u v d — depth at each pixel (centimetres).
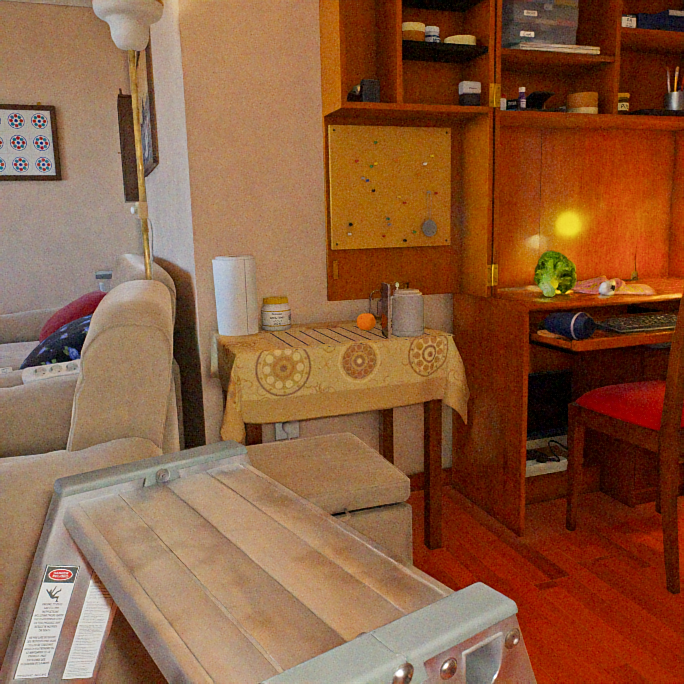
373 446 245.6
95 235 480.7
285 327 211.7
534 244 251.4
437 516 206.6
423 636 40.2
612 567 195.1
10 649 65.2
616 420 195.2
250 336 202.7
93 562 55.9
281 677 36.9
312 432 236.5
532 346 258.0
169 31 226.8
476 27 209.9
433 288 228.5
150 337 124.8
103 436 125.5
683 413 184.9
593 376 247.1
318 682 36.5
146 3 185.9
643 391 198.8
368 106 194.0
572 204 254.3
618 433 195.0
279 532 58.2
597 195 257.6
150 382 126.1
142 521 61.3
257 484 69.0
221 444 76.1
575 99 228.1
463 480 247.1
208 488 68.2
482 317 225.3
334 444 178.0
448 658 40.7
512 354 210.2
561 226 254.2
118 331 123.4
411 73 213.8
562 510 233.7
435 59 212.6
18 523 113.2
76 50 458.3
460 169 224.9
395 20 193.8
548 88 243.1
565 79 244.9
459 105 209.4
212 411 223.1
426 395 197.9
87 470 117.5
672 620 169.1
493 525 223.6
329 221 212.3
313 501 147.0
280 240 221.9
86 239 479.1
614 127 250.0
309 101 218.0
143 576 51.5
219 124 209.6
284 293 225.2
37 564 65.1
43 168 461.2
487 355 224.2
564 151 249.5
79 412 123.7
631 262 268.1
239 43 207.8
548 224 252.1
